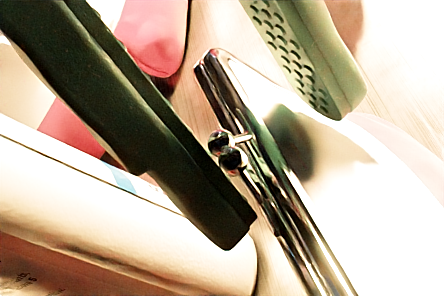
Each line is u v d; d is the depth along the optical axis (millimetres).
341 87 142
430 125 216
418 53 236
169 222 213
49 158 191
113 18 332
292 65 144
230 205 130
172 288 207
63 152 198
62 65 102
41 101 338
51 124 339
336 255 102
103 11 330
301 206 112
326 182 124
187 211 127
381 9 263
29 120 336
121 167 348
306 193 117
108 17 330
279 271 231
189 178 122
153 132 115
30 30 98
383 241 116
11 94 332
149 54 337
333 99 142
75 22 102
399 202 135
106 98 108
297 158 130
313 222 108
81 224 189
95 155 354
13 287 188
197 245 218
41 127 338
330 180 125
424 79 228
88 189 195
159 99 115
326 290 99
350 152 146
